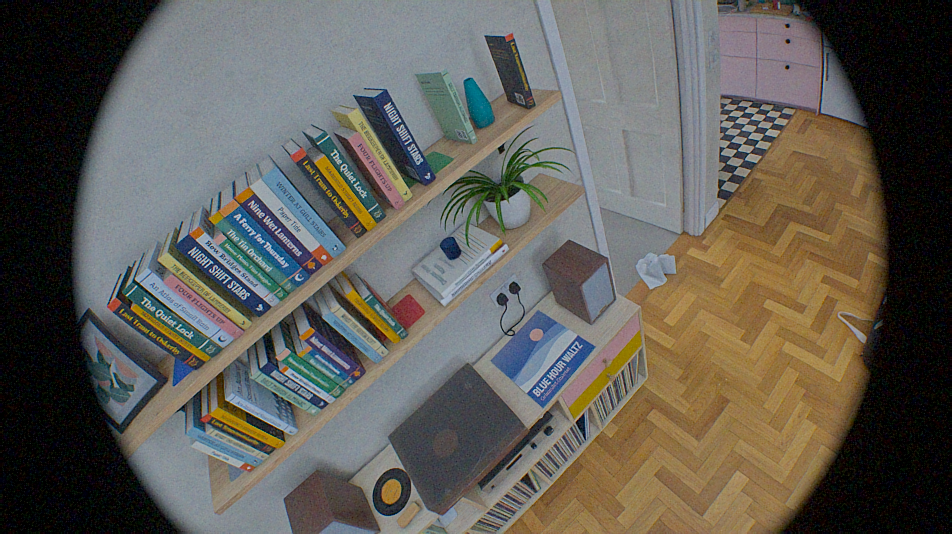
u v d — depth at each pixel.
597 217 1.645
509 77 0.942
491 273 1.092
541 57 1.148
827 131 2.615
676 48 1.716
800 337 1.749
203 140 0.722
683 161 2.161
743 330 1.919
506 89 1.008
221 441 0.810
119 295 0.591
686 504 1.486
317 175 0.723
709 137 2.047
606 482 1.693
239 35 0.683
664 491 1.563
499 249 1.091
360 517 1.145
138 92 0.608
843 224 2.041
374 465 1.382
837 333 1.661
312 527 1.012
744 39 2.904
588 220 1.643
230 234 0.663
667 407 1.822
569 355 1.392
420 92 0.969
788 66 2.713
